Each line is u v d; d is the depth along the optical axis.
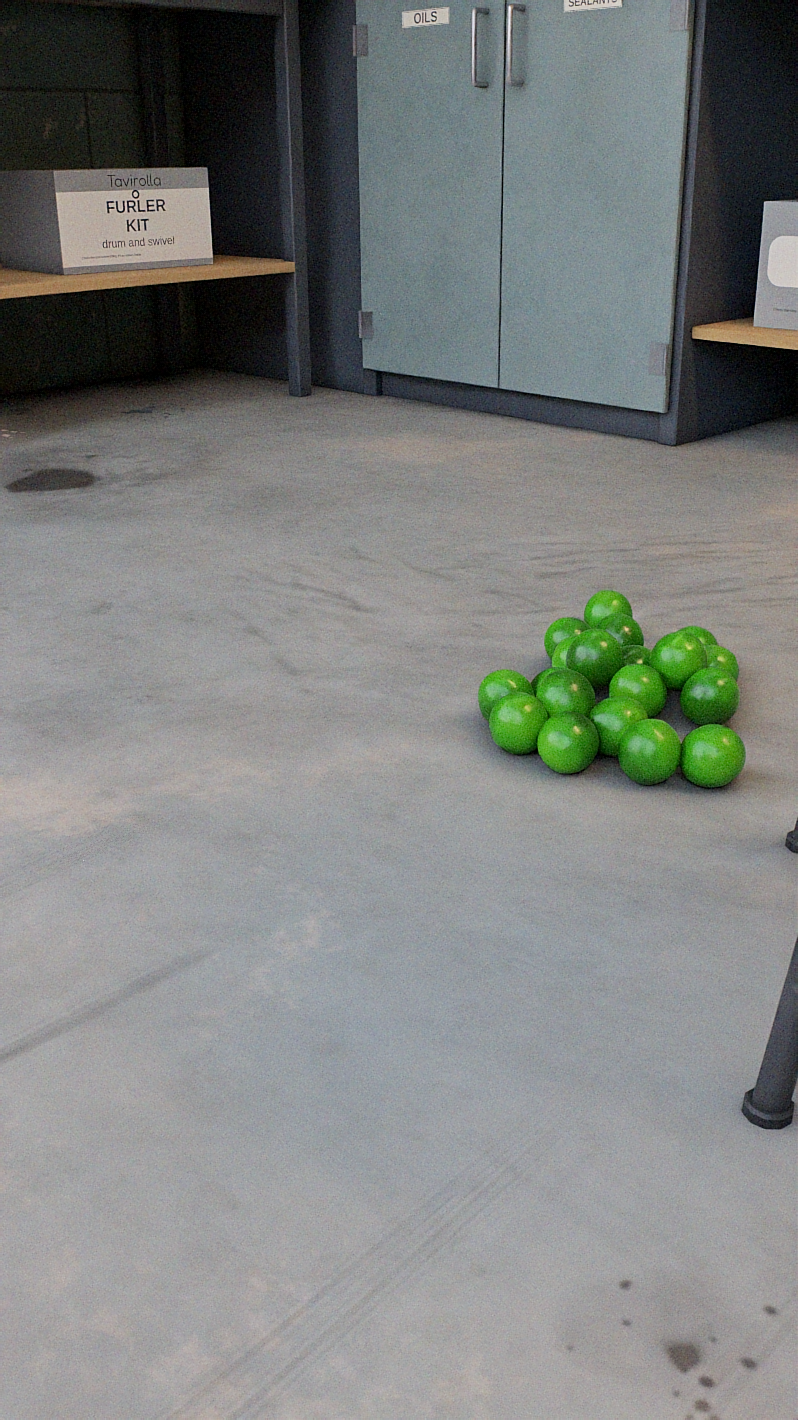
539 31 2.341
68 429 2.626
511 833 1.048
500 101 2.447
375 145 2.704
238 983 0.861
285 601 1.597
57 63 2.879
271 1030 0.814
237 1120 0.737
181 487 2.152
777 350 2.602
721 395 2.494
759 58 2.278
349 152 2.789
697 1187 0.686
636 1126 0.730
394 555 1.776
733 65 2.228
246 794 1.116
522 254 2.517
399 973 0.870
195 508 2.023
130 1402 0.567
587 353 2.477
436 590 1.632
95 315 3.129
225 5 2.529
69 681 1.359
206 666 1.396
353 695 1.318
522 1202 0.677
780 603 1.577
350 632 1.492
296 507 2.023
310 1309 0.614
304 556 1.775
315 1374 0.581
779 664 1.389
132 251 2.654
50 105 2.896
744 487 2.125
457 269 2.645
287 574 1.700
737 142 2.300
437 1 2.482
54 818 1.077
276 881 0.982
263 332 3.166
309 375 2.948
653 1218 0.666
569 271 2.451
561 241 2.444
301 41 2.793
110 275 2.552
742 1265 0.636
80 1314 0.612
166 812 1.086
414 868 0.998
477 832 1.050
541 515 1.967
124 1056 0.791
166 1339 0.599
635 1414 0.560
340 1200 0.680
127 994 0.850
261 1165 0.704
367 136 2.712
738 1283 0.626
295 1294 0.623
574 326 2.480
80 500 2.078
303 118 2.857
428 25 2.514
